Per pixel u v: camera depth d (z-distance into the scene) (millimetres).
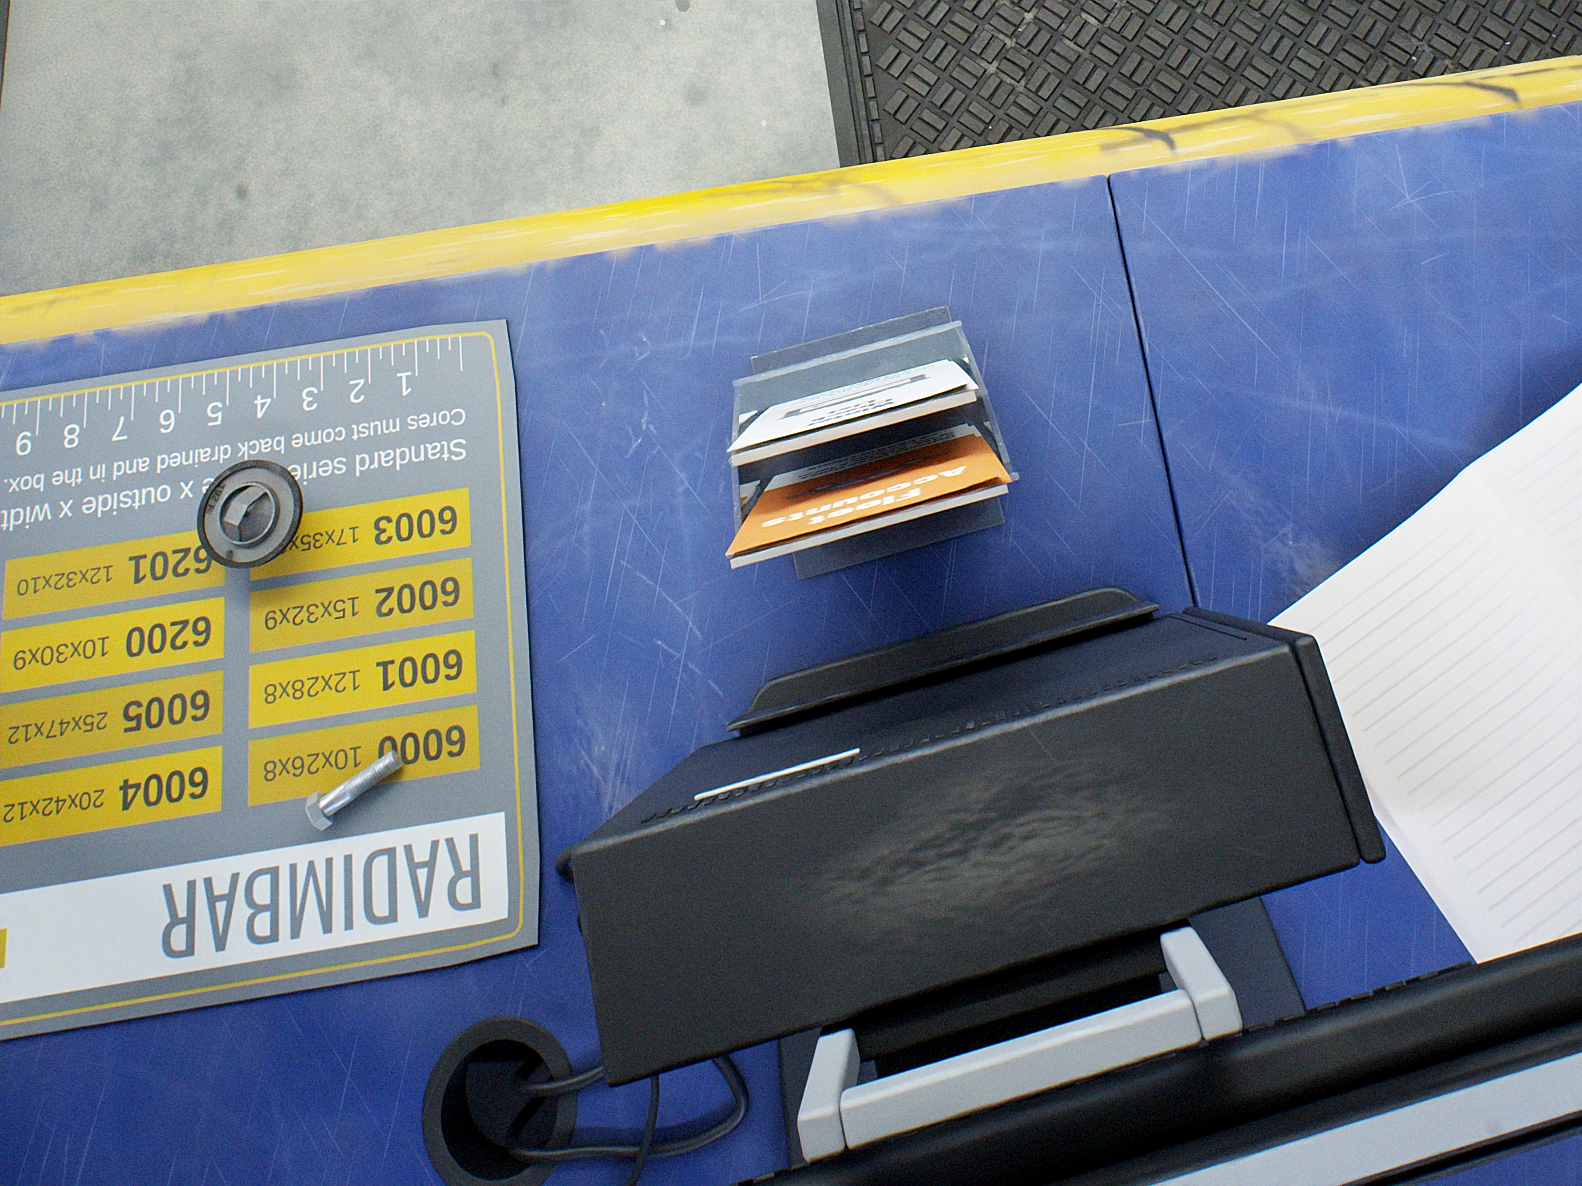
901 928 429
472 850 696
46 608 740
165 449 766
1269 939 662
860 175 846
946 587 733
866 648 725
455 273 820
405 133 1882
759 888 434
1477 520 724
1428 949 673
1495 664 696
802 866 435
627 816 476
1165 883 431
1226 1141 329
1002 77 1881
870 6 1921
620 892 434
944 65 1886
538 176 1856
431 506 752
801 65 1898
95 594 742
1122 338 774
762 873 435
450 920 686
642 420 766
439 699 720
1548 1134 310
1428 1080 327
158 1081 669
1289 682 449
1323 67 1873
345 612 735
